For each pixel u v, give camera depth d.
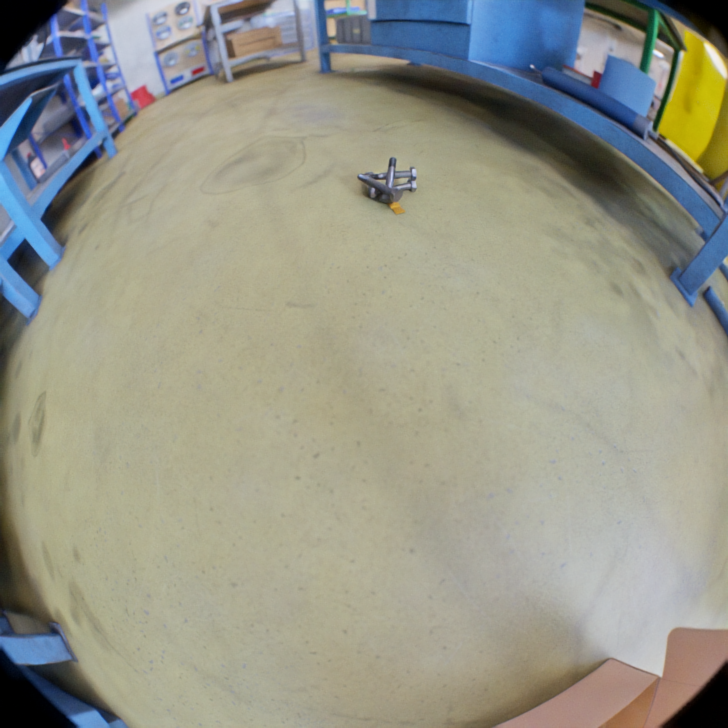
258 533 0.225
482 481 0.240
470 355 0.296
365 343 0.306
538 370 0.286
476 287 0.336
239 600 0.193
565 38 0.391
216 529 0.224
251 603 0.192
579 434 0.252
